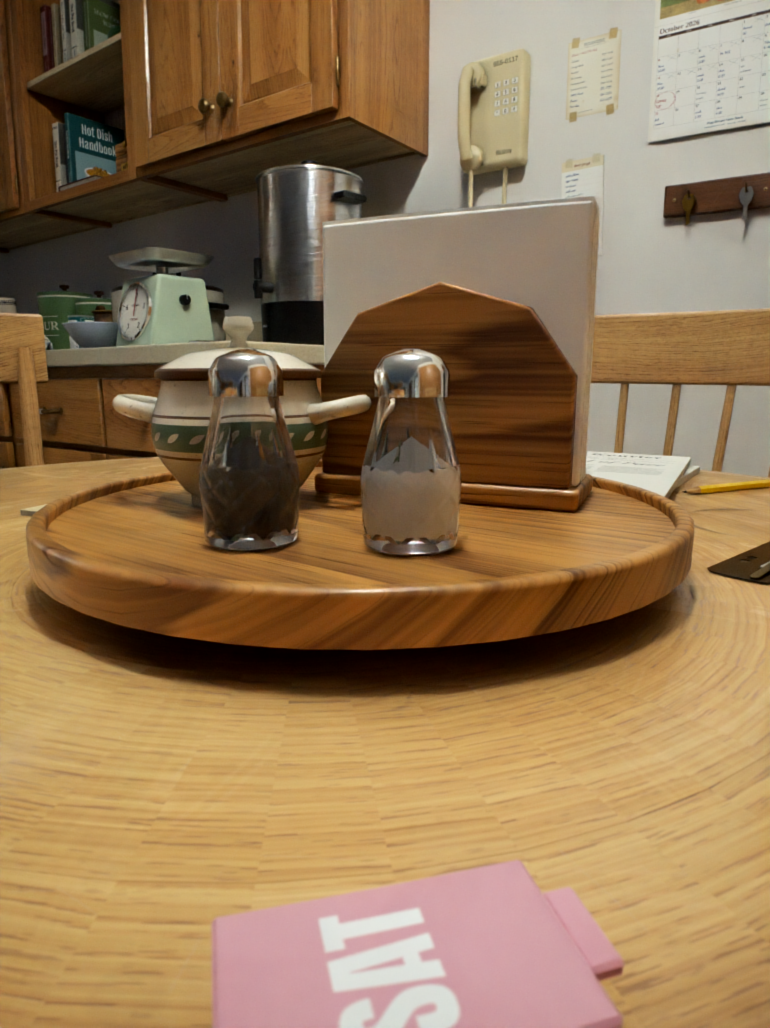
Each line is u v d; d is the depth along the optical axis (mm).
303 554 268
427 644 210
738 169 1207
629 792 159
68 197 1923
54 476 662
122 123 2182
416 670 227
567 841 142
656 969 110
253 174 1761
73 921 120
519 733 186
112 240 2323
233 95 1462
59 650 241
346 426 395
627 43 1277
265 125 1424
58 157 2069
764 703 202
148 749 177
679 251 1290
